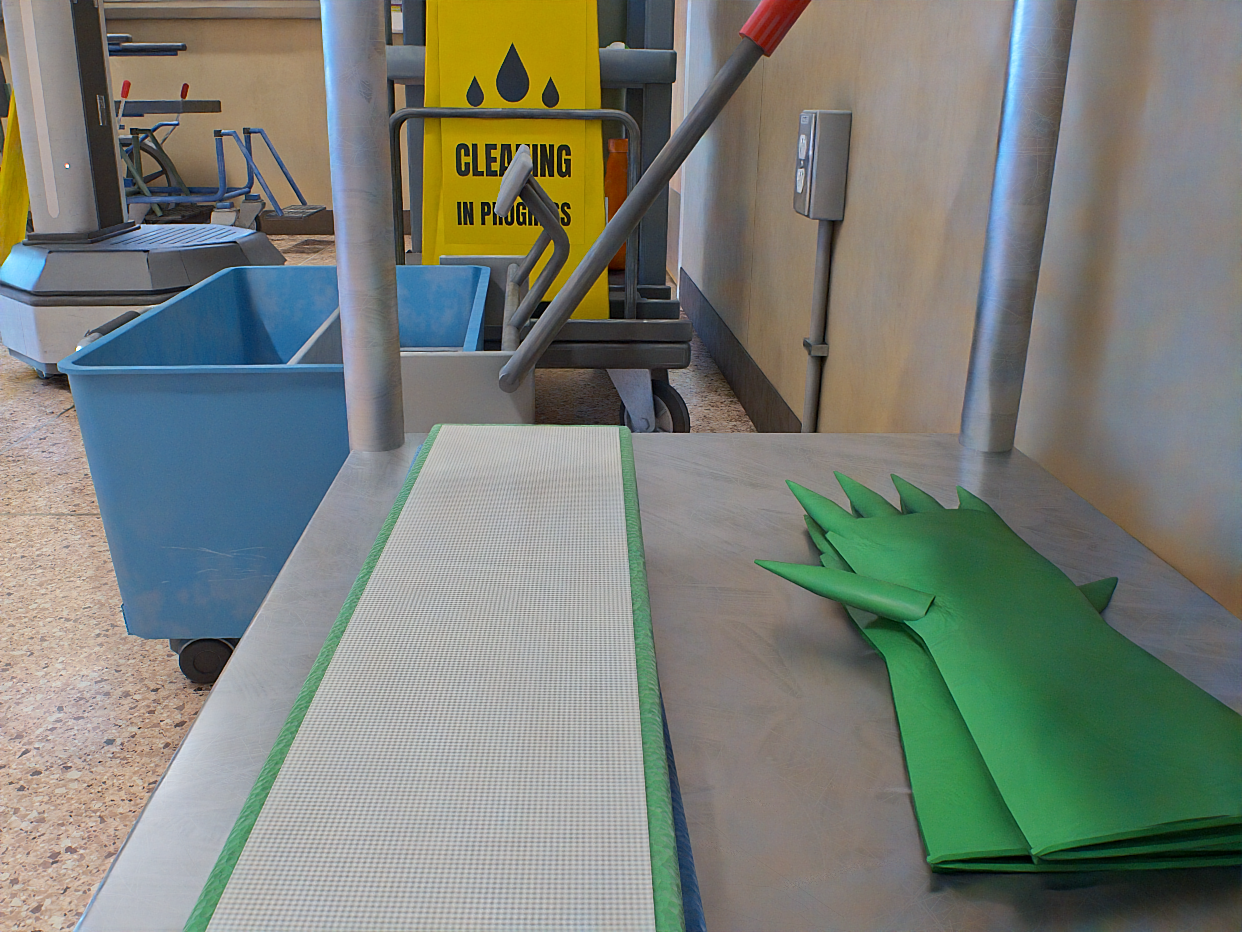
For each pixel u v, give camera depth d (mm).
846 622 434
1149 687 344
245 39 3831
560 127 1394
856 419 1130
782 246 1501
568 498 467
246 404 793
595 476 495
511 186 821
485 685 315
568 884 234
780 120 1508
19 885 674
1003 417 649
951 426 854
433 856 242
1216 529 502
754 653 408
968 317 817
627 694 312
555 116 1374
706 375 2025
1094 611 398
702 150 2328
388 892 231
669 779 293
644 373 1476
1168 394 543
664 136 1606
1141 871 290
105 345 854
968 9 807
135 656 965
